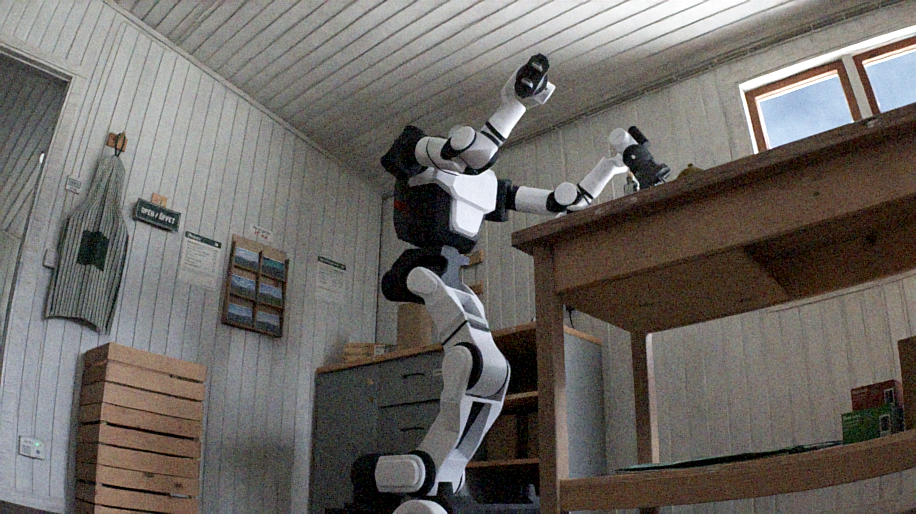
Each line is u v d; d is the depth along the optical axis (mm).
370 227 4042
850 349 2099
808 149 1170
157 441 2345
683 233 1374
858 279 1520
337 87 3414
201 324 2998
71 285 2460
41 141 4104
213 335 3040
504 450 2662
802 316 2267
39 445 2191
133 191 2862
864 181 1118
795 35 2547
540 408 1474
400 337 3155
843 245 1573
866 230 1504
